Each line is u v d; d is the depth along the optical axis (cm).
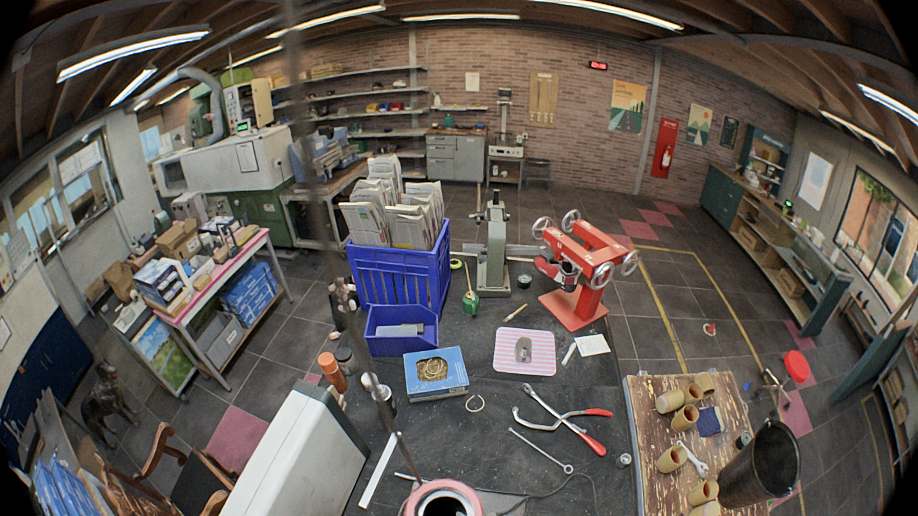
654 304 252.5
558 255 130.5
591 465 80.4
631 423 93.4
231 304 191.3
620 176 468.2
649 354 205.6
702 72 322.2
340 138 321.5
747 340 198.5
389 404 92.4
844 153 165.6
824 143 215.4
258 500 38.0
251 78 297.1
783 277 236.8
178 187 290.4
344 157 324.5
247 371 190.9
